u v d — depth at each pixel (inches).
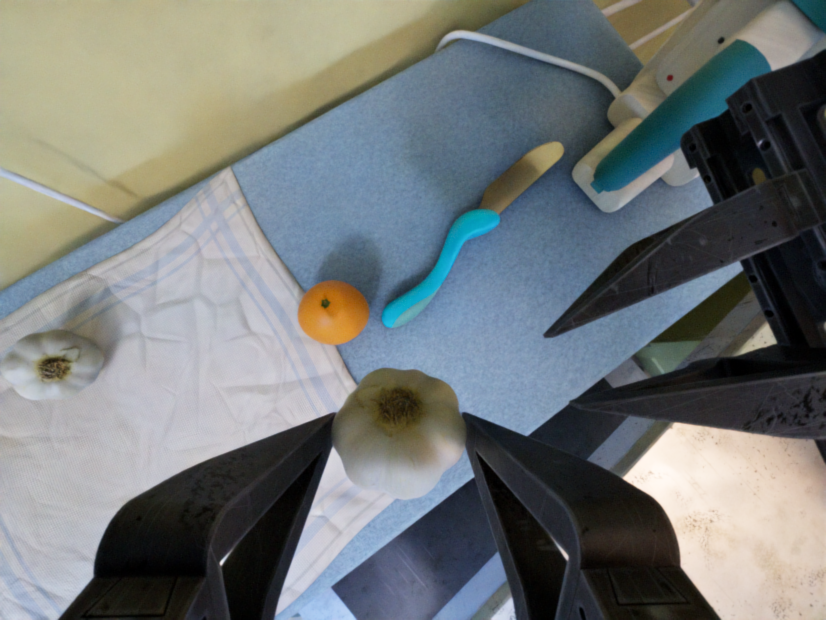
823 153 4.73
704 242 4.22
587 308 4.72
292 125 13.97
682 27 10.62
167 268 10.79
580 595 2.42
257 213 11.27
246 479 2.96
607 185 10.94
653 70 11.67
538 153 11.86
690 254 4.28
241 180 11.38
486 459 4.33
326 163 11.68
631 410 4.56
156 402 10.24
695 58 10.13
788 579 10.47
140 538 2.33
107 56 8.44
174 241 10.91
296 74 12.02
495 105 12.45
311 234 11.30
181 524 2.39
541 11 13.15
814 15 7.19
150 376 10.33
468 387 10.99
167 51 9.10
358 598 29.62
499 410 10.96
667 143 8.62
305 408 10.51
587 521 2.50
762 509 10.71
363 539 10.16
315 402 10.55
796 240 5.40
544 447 3.80
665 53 11.40
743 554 10.48
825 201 4.31
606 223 12.13
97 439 9.99
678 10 27.76
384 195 11.67
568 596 2.57
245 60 10.53
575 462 3.37
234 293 10.84
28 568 9.42
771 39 7.21
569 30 13.12
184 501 2.55
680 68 10.58
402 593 29.92
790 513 10.76
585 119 12.64
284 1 9.73
